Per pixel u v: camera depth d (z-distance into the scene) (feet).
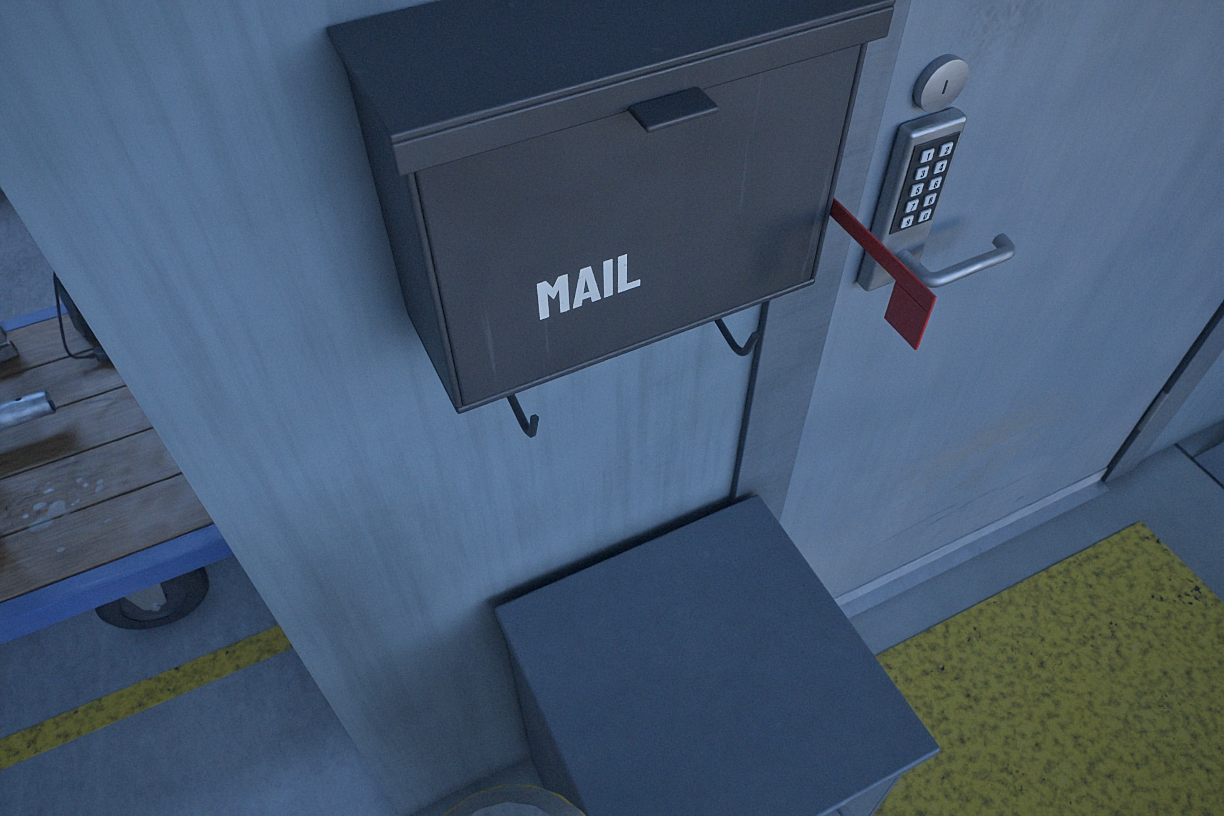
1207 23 3.290
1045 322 4.430
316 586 3.274
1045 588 6.114
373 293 2.451
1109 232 4.074
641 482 3.777
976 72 2.918
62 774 5.406
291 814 5.254
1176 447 6.851
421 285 2.081
